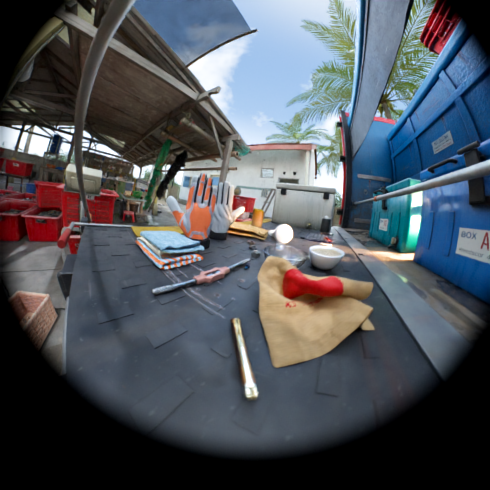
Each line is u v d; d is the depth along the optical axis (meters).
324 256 0.309
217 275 0.237
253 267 0.331
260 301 0.165
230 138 2.317
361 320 0.075
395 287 0.141
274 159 5.893
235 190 6.438
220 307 0.153
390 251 0.395
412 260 0.232
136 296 0.103
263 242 0.595
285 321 0.130
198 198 0.398
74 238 0.282
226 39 0.739
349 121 1.298
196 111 1.881
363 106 0.687
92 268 0.086
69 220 0.305
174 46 0.739
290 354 0.066
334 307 0.136
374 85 0.394
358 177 1.341
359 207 1.304
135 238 0.288
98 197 0.567
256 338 0.098
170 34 0.557
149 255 0.222
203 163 7.895
